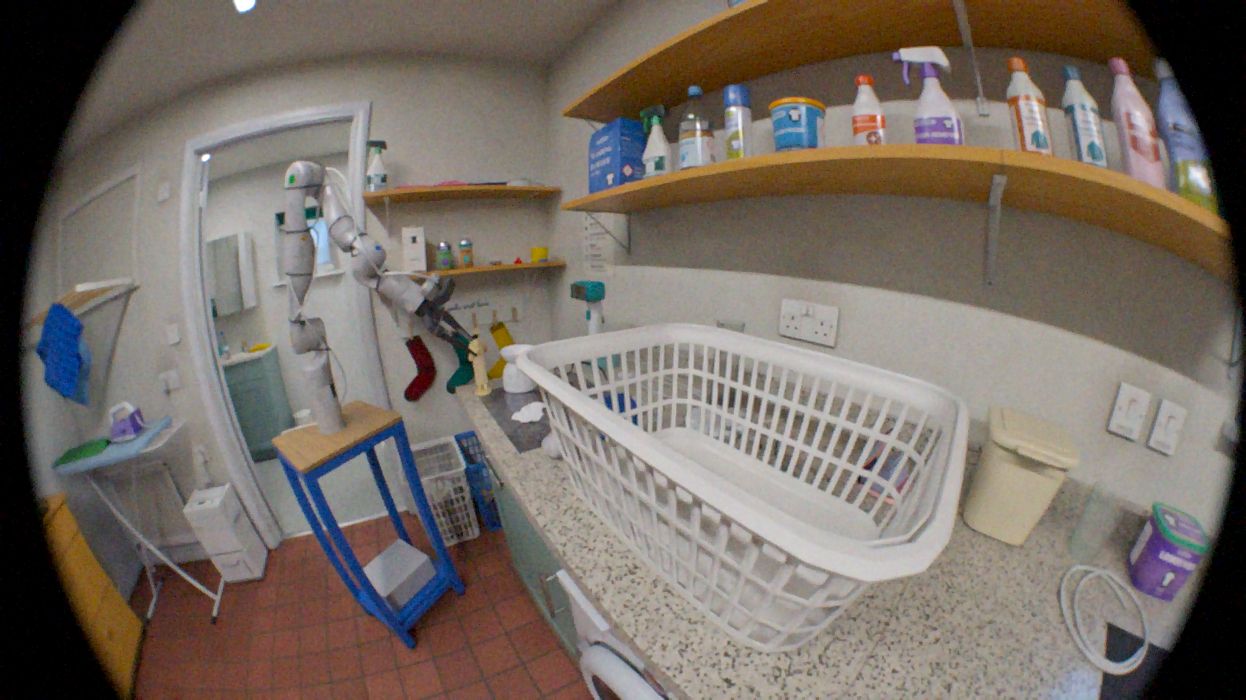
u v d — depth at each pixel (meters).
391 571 0.929
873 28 0.334
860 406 0.631
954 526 0.346
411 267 1.210
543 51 1.266
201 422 0.754
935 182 0.351
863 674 0.197
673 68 0.639
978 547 0.291
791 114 0.465
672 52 0.566
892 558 0.123
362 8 0.577
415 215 1.294
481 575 1.249
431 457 1.588
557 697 0.763
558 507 0.485
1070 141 0.134
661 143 0.772
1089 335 0.224
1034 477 0.239
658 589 0.345
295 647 0.610
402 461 0.924
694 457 0.613
